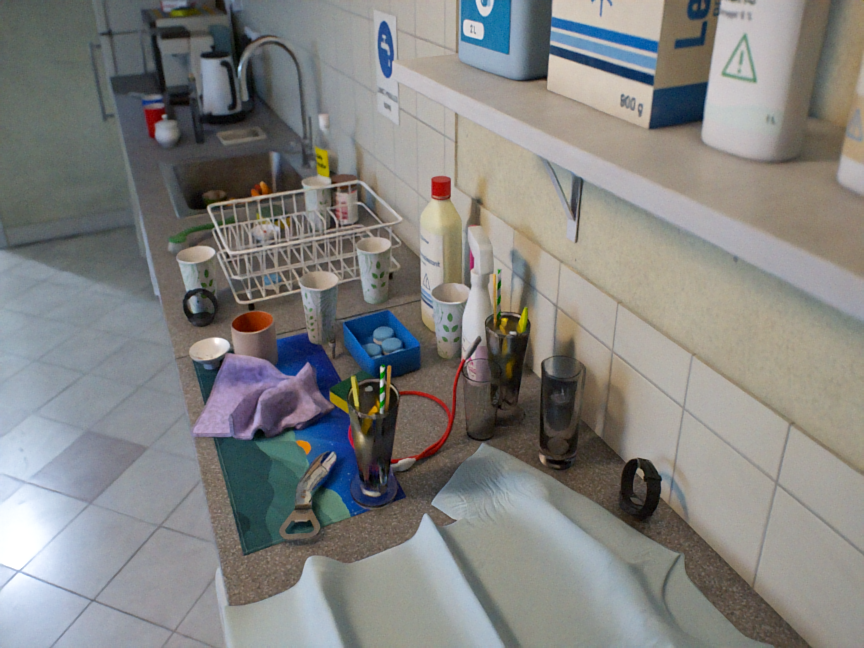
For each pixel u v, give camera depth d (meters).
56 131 4.245
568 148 0.658
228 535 0.982
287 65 2.654
